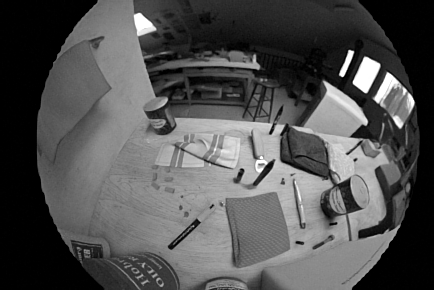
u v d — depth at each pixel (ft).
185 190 0.814
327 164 0.897
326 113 2.651
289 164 0.999
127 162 0.920
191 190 0.818
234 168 0.964
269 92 8.414
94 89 0.474
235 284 0.326
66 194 0.274
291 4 3.880
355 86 5.936
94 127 0.661
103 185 0.708
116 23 0.455
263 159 0.989
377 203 0.587
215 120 1.374
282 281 0.258
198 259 0.492
